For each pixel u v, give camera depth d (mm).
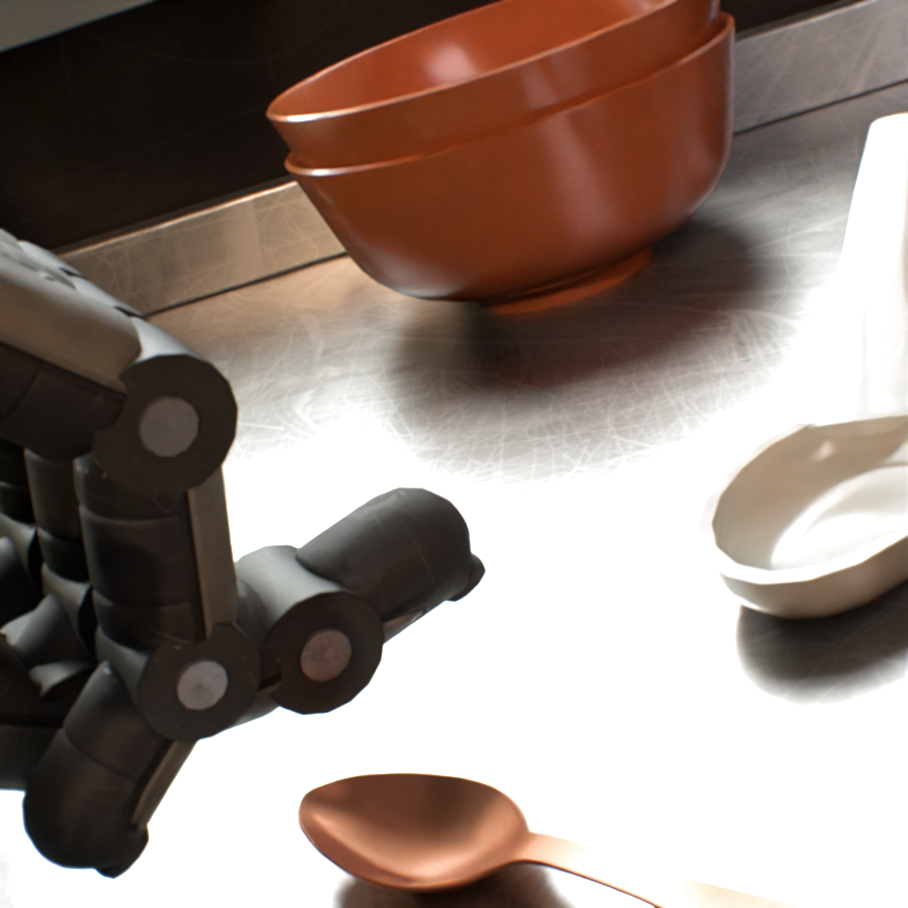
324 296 551
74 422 192
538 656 286
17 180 602
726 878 217
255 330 539
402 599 249
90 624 227
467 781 245
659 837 229
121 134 595
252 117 592
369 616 247
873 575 255
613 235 431
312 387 464
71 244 605
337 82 502
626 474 344
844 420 301
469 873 232
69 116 593
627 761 249
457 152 412
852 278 325
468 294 445
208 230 591
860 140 520
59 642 229
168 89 589
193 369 197
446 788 247
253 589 246
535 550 325
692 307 426
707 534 277
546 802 246
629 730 256
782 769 235
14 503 245
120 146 597
